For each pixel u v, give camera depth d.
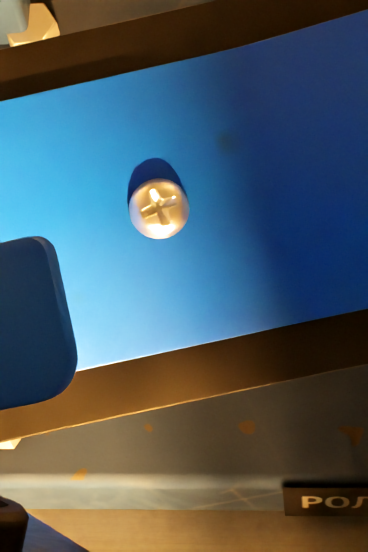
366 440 0.326
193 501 0.339
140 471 0.332
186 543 0.344
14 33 0.386
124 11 0.390
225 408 0.335
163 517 0.347
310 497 0.330
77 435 0.339
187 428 0.335
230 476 0.328
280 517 0.342
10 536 0.092
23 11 0.381
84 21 0.391
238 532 0.343
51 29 0.385
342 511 0.337
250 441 0.331
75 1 0.395
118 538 0.347
